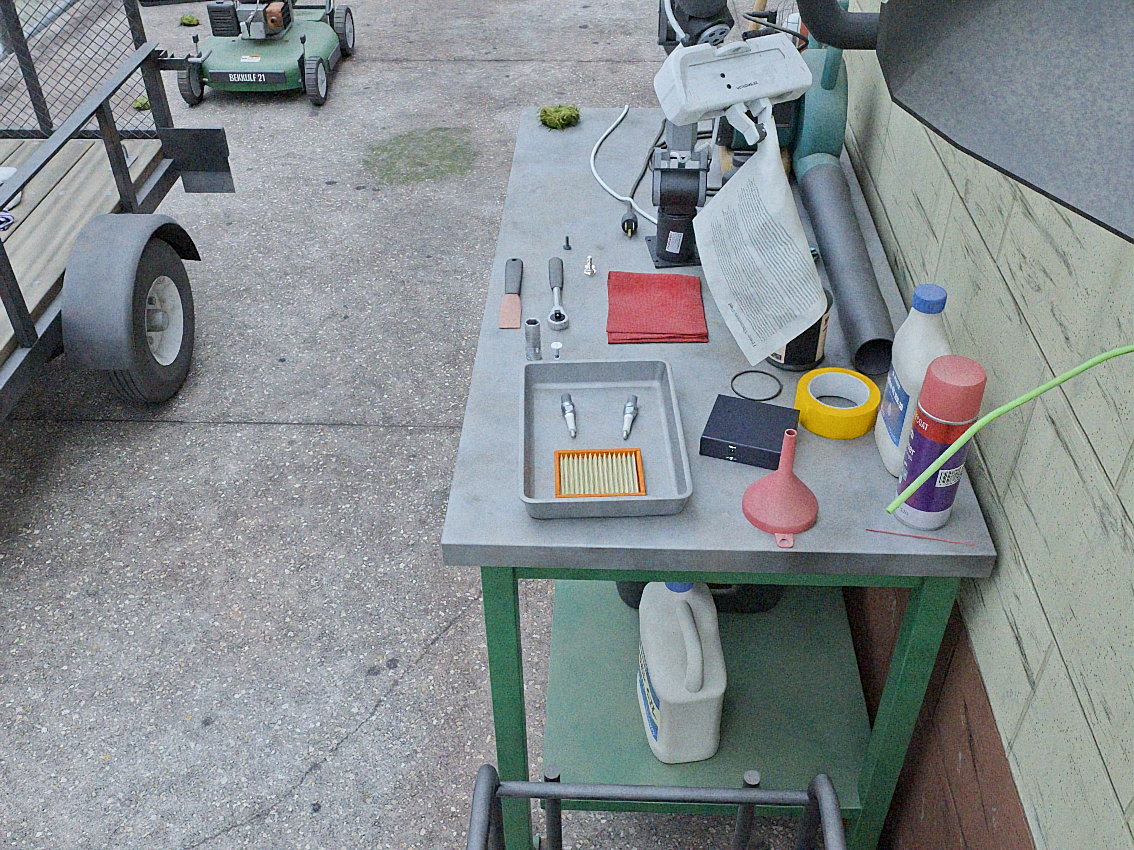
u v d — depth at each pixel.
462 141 4.010
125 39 4.918
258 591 2.263
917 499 1.255
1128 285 0.960
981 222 1.349
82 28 5.043
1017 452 1.216
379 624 2.190
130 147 3.049
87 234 2.518
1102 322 1.010
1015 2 0.401
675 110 1.218
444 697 2.048
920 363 1.263
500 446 1.409
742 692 1.806
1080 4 0.401
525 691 2.057
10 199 2.271
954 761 1.415
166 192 3.014
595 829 1.831
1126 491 0.957
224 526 2.417
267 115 4.218
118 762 1.942
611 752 1.718
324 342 2.984
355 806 1.869
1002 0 0.401
